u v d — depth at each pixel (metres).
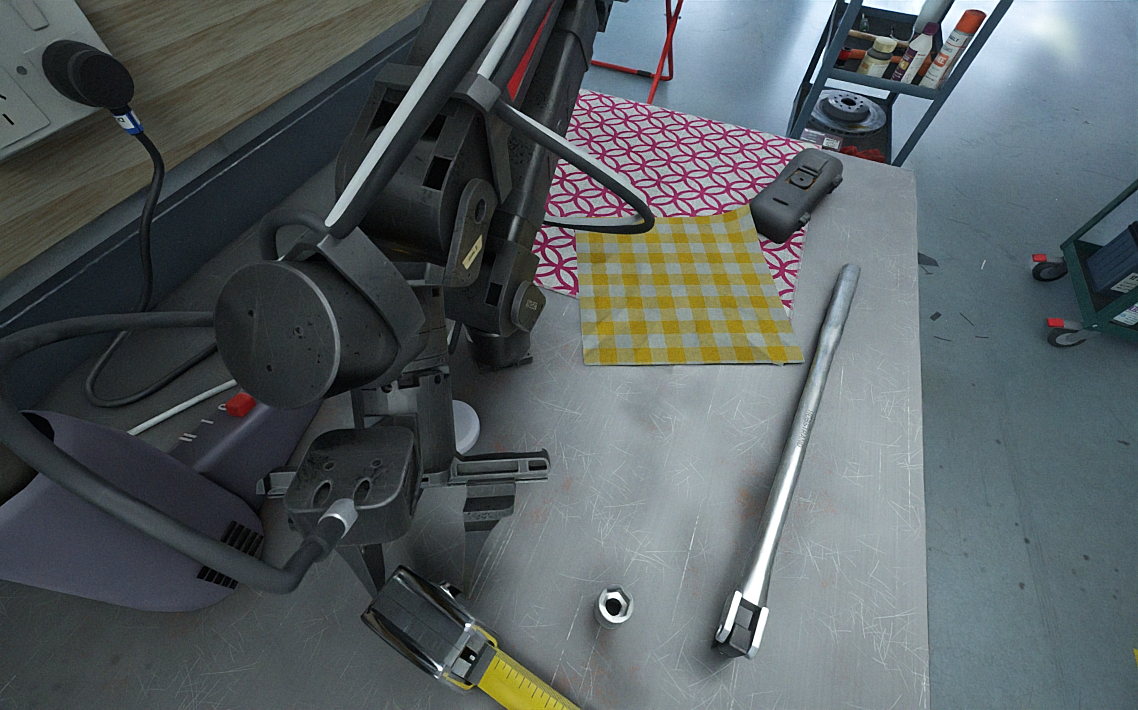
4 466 0.201
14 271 0.394
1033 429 1.477
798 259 0.559
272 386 0.198
